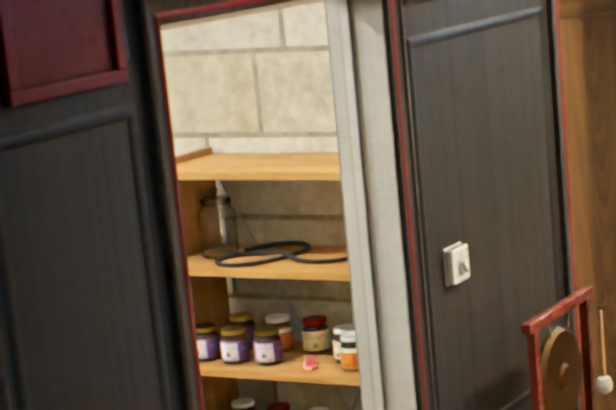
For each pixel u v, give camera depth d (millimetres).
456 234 4523
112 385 3276
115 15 3206
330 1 4187
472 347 4632
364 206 4271
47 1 3056
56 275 3121
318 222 5215
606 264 6332
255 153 5217
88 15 3156
